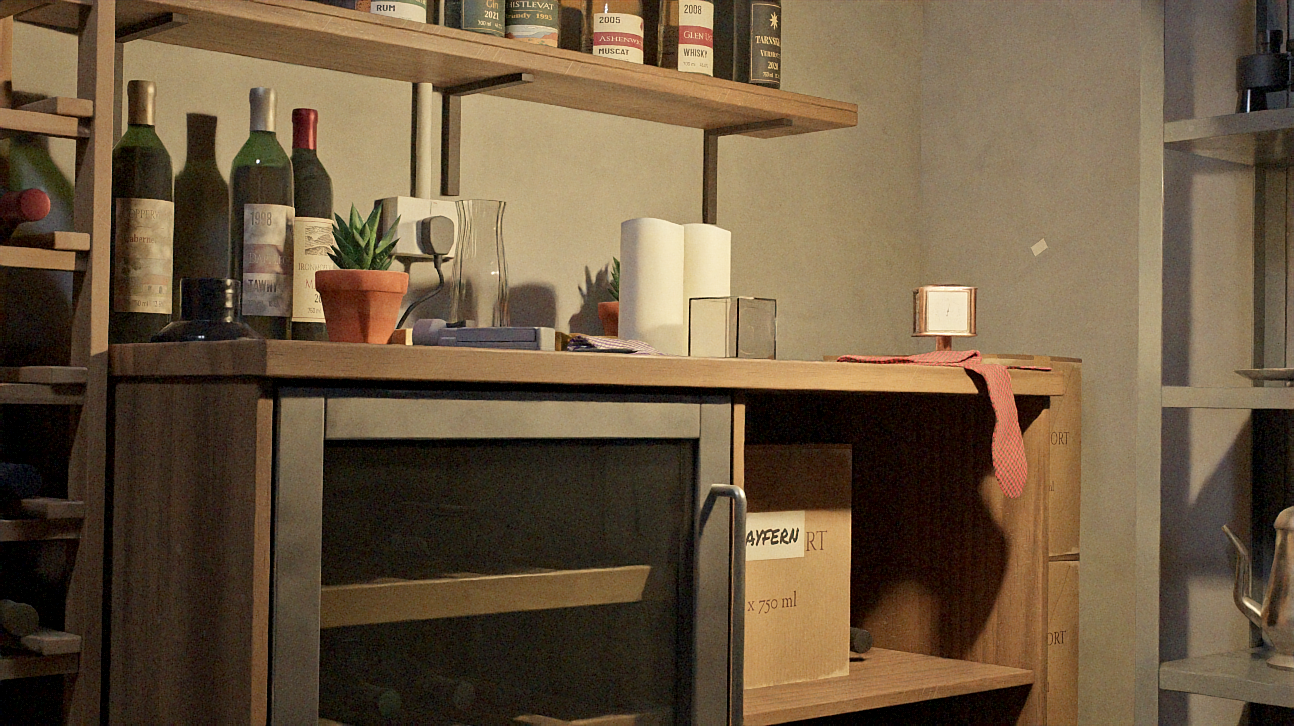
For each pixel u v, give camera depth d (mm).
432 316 2447
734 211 2844
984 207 3055
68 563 1817
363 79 2374
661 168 2738
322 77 2331
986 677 2376
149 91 1994
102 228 1802
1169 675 2390
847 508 2380
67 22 2062
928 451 2591
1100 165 2886
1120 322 2851
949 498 2561
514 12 2421
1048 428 2454
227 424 1664
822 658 2345
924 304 2455
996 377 2329
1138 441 2430
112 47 1811
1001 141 3032
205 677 1682
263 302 2001
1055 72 2955
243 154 2253
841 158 3018
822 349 2983
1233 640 2691
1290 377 2322
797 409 2785
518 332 1961
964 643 2535
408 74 2359
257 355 1616
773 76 2728
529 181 2563
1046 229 2960
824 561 2348
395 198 2371
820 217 2982
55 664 1777
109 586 1835
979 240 3061
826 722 2724
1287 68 2426
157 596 1757
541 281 2577
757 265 2879
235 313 1918
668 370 1945
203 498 1694
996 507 2500
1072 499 2807
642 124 2712
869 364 2173
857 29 3048
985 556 2512
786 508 2297
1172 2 2796
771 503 2278
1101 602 2863
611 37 2509
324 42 2155
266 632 1632
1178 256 2777
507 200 2536
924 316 2454
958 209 3096
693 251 2303
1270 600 2417
